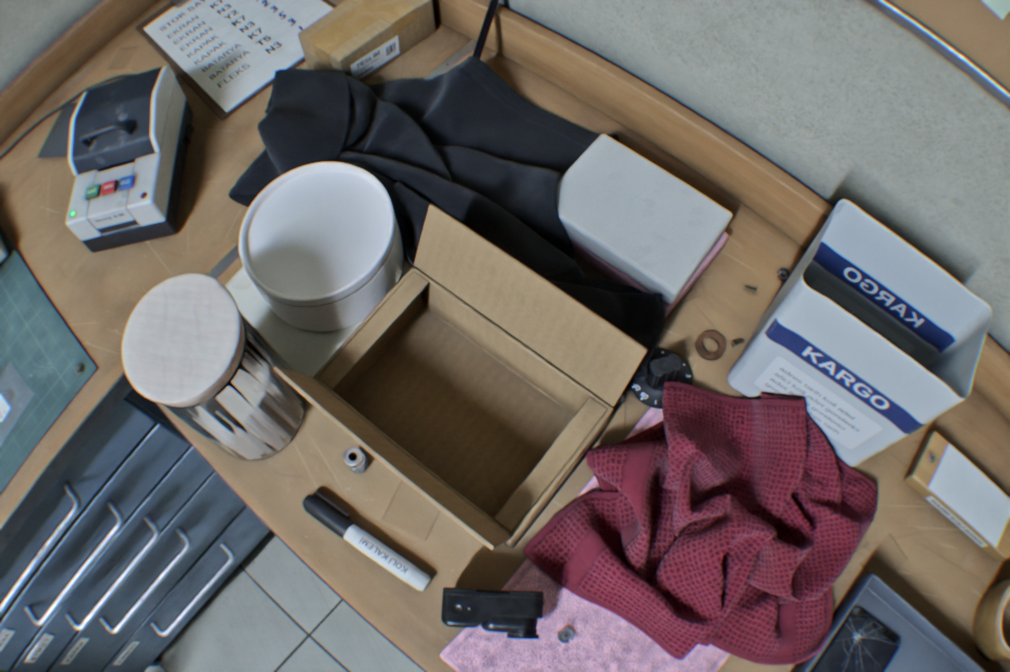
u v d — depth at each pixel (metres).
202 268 0.719
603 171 0.688
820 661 0.536
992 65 0.389
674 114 0.702
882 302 0.545
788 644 0.546
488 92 0.767
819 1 0.489
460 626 0.520
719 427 0.625
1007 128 0.428
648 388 0.643
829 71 0.541
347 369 0.589
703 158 0.724
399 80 0.790
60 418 0.652
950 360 0.499
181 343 0.486
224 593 1.375
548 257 0.664
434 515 0.612
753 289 0.688
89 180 0.683
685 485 0.561
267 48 0.847
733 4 0.561
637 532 0.568
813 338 0.503
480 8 0.777
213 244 0.731
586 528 0.578
